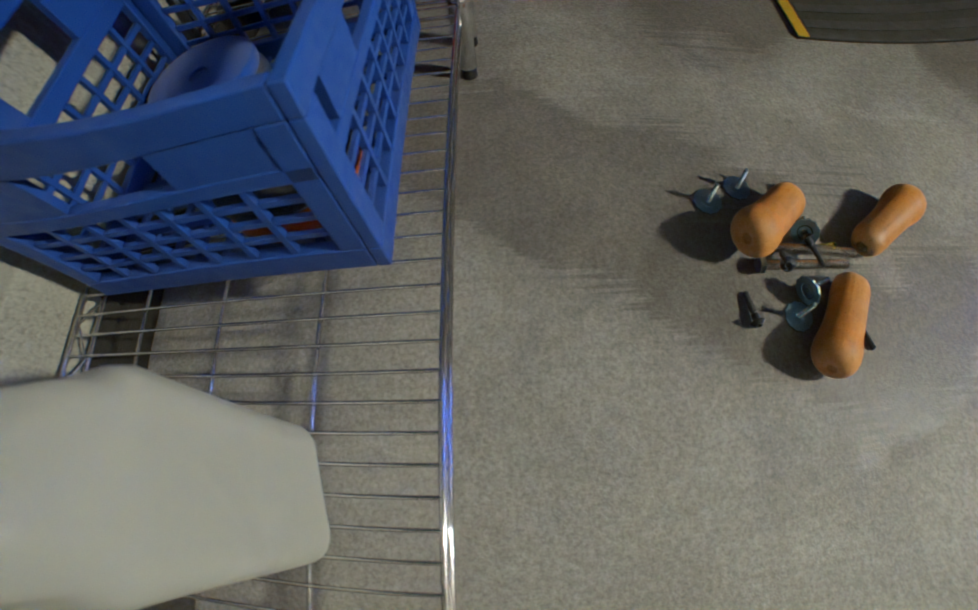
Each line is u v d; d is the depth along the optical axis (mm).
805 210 529
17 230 273
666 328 489
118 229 294
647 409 461
